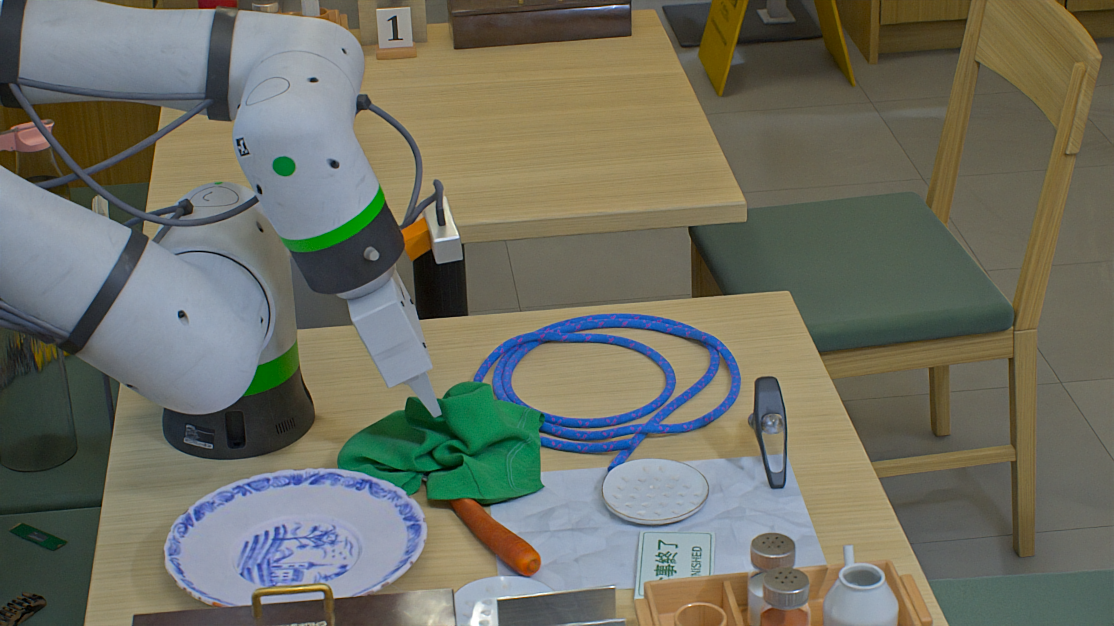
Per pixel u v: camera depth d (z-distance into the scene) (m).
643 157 2.767
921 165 4.525
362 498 1.995
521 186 2.695
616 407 2.181
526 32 3.158
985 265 4.083
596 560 1.929
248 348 1.905
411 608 1.767
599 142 2.818
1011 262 4.091
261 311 1.960
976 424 3.545
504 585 1.886
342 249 1.904
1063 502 3.322
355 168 1.889
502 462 2.053
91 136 3.787
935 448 3.480
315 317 3.536
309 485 2.016
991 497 3.341
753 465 2.069
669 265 4.127
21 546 2.487
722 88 4.910
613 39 3.175
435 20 5.464
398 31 3.128
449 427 2.055
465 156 2.789
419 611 1.762
